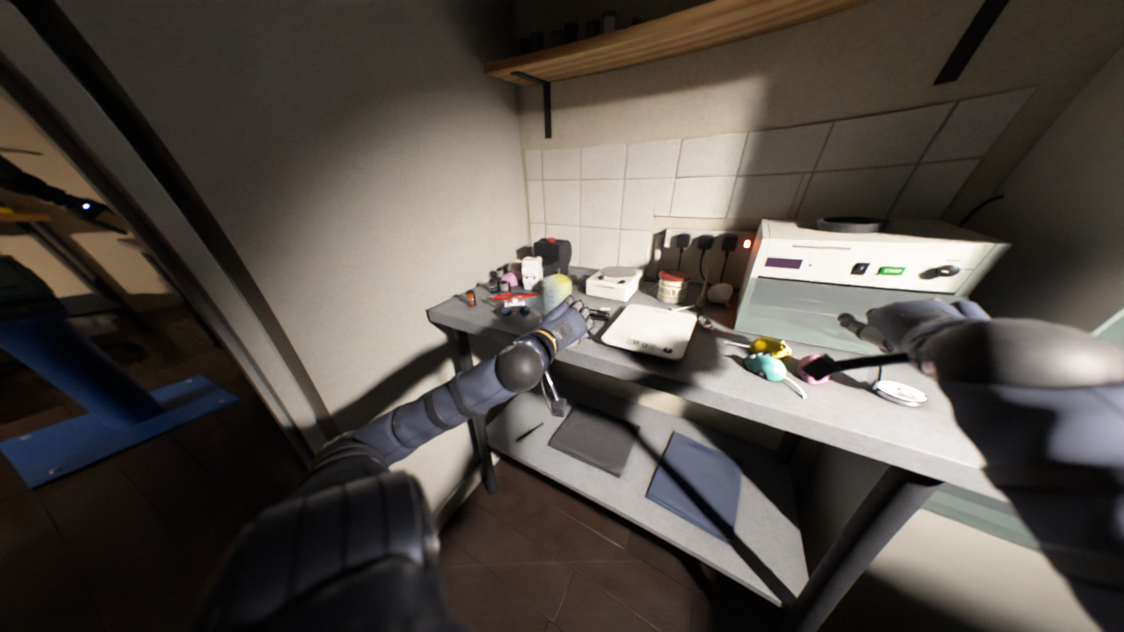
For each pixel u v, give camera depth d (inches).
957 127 25.37
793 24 26.60
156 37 17.93
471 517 46.83
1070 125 22.88
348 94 24.64
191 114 18.94
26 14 18.07
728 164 32.10
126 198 18.44
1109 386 9.74
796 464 42.91
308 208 23.78
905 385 20.31
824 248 22.37
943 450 16.71
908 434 17.52
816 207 30.33
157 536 48.50
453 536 44.67
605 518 46.05
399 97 27.82
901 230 23.43
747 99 29.70
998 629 26.30
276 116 21.57
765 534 33.30
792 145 29.36
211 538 47.33
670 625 36.22
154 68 17.95
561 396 52.74
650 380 22.95
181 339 100.35
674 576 39.95
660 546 42.79
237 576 6.42
